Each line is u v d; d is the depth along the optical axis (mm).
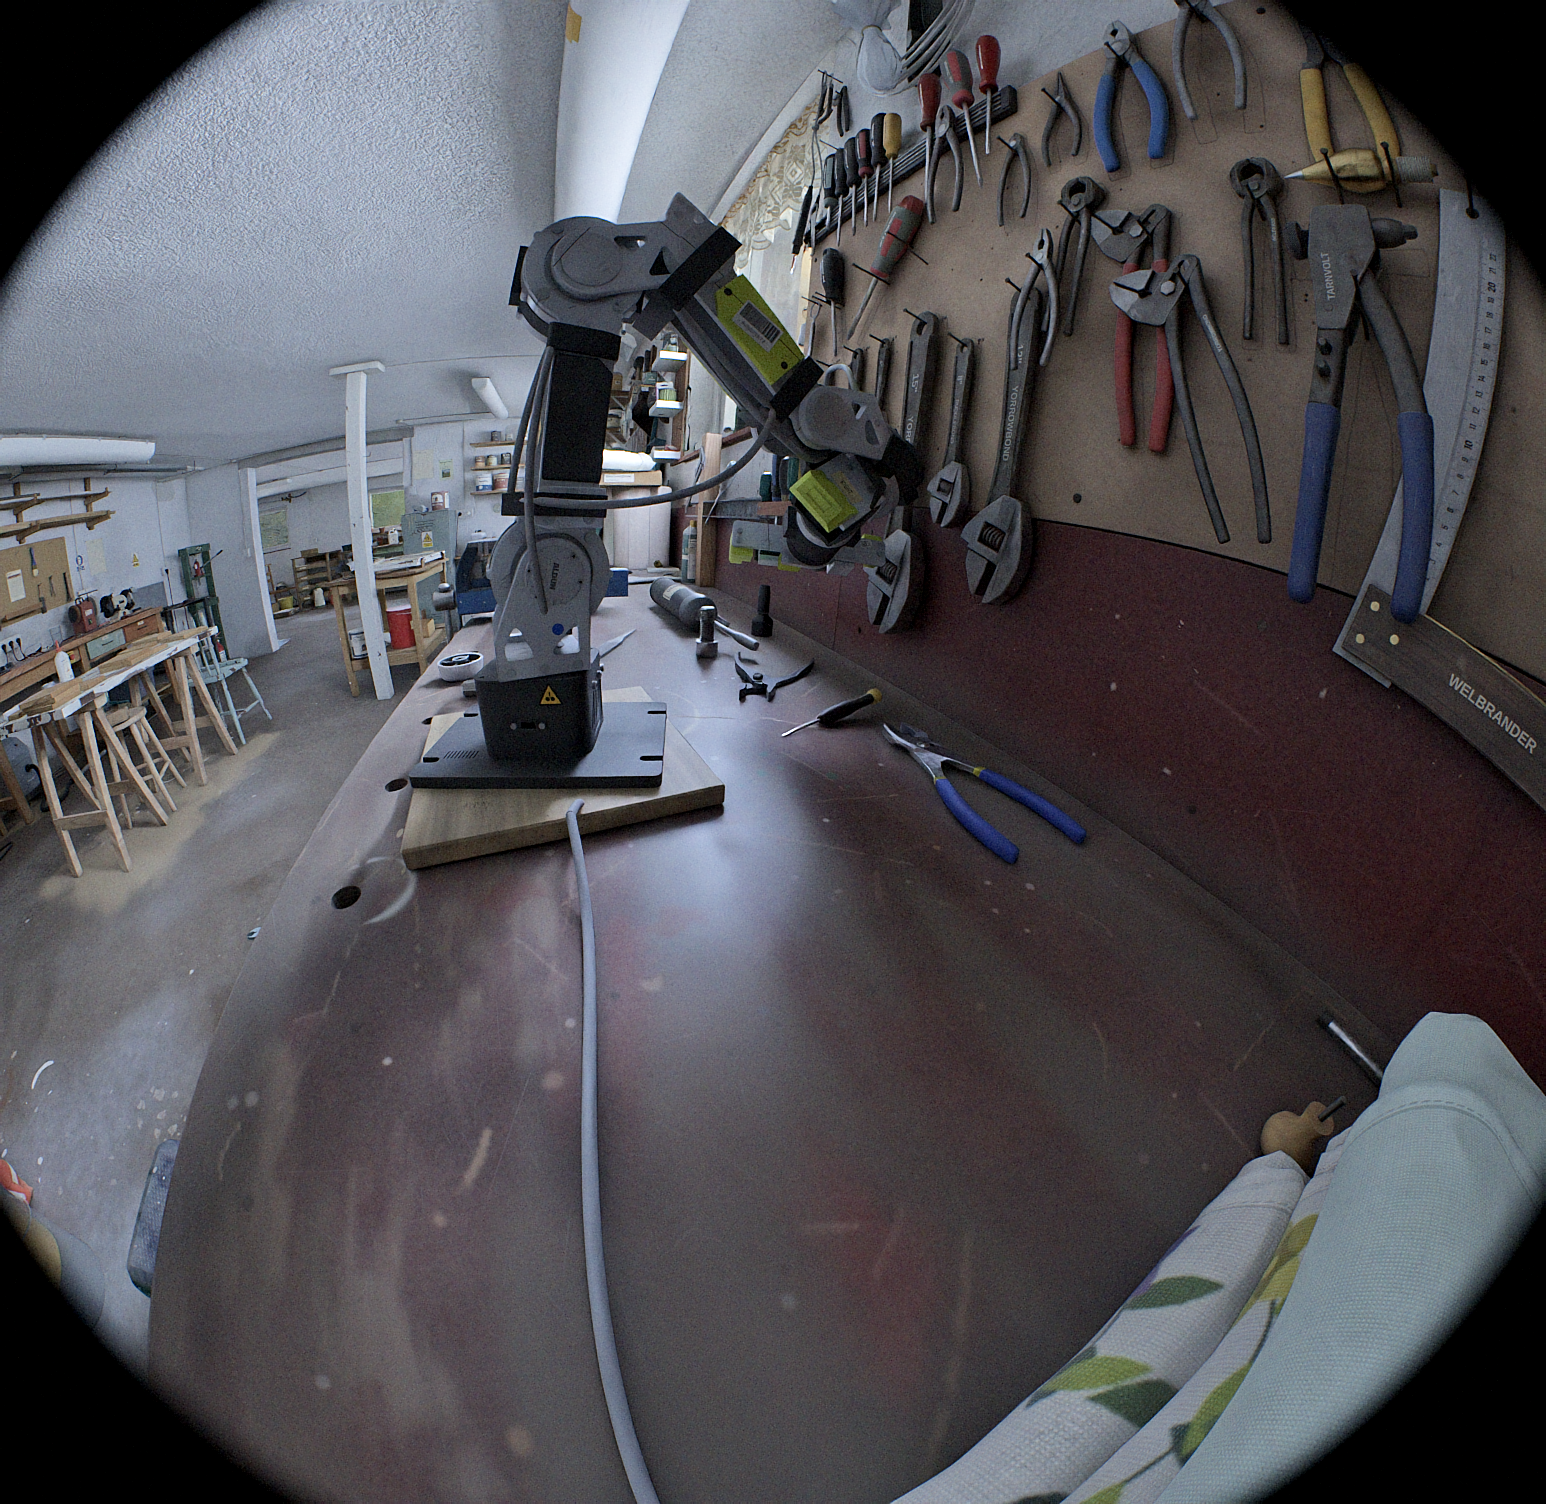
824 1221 107
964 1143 130
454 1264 75
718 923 226
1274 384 150
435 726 356
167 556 2274
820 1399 56
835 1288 87
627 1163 120
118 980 541
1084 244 213
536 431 214
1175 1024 164
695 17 259
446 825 244
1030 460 347
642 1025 171
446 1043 145
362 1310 50
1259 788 217
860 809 328
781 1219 108
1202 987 180
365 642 2499
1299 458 154
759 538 457
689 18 261
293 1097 101
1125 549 287
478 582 749
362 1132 102
